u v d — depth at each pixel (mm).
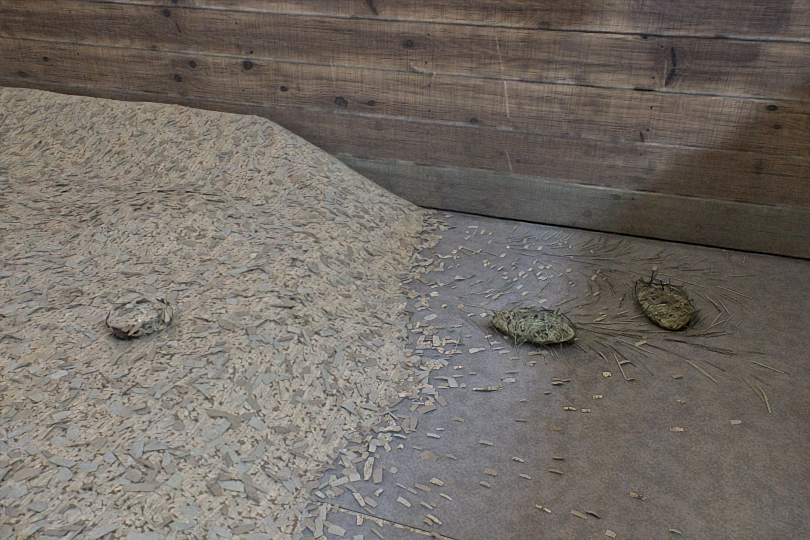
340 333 1392
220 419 1149
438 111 1985
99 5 2191
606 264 1815
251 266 1558
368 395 1301
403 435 1221
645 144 1843
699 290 1696
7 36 2363
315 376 1285
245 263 1572
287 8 1992
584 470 1150
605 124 1851
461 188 2070
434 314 1580
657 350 1464
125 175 2071
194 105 2245
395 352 1438
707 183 1836
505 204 2048
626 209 1937
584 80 1818
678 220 1904
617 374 1387
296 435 1184
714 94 1735
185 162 2071
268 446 1148
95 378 1188
